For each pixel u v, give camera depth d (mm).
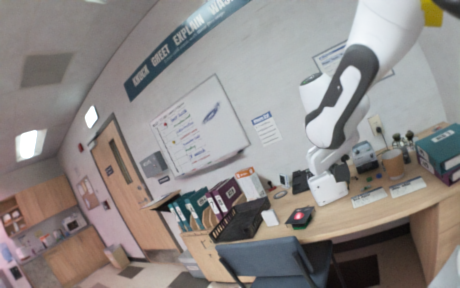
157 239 2469
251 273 835
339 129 355
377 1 182
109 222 3114
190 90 1623
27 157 2838
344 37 1045
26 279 1965
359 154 956
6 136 1787
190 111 1681
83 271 2937
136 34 1767
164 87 1763
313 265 883
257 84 1385
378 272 981
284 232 835
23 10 688
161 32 1628
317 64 1168
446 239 452
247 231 912
